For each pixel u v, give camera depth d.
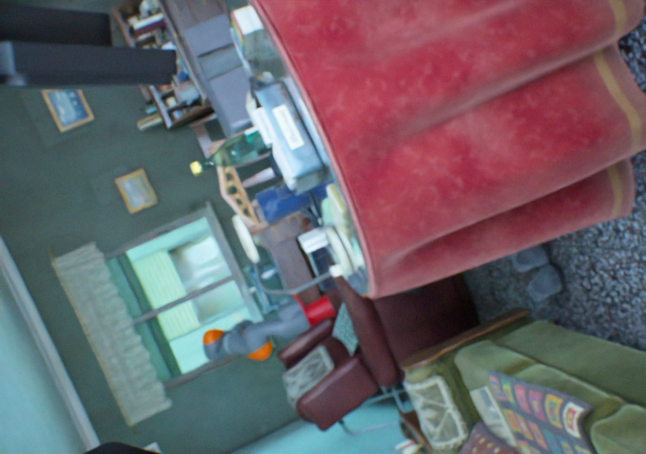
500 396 2.526
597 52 1.821
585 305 2.764
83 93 6.229
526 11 1.710
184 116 5.974
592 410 1.943
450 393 3.010
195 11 5.867
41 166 6.191
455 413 3.006
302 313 5.289
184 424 6.337
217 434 6.371
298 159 1.775
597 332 2.771
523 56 1.685
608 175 2.016
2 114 6.155
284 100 1.799
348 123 1.670
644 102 1.773
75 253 6.225
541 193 1.833
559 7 1.707
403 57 1.684
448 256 1.965
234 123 4.689
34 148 6.184
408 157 1.739
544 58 1.702
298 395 4.324
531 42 1.685
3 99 6.155
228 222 6.374
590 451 1.940
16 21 0.143
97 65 0.148
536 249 2.849
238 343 5.406
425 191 1.746
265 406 6.418
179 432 6.333
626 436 1.784
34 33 0.146
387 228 1.772
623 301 2.472
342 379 4.129
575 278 2.742
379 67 1.678
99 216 6.247
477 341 3.068
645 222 2.137
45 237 6.197
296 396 4.331
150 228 6.296
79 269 6.361
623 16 1.700
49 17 0.149
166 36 6.114
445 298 4.065
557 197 1.997
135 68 0.155
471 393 2.920
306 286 2.092
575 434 1.967
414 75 1.673
